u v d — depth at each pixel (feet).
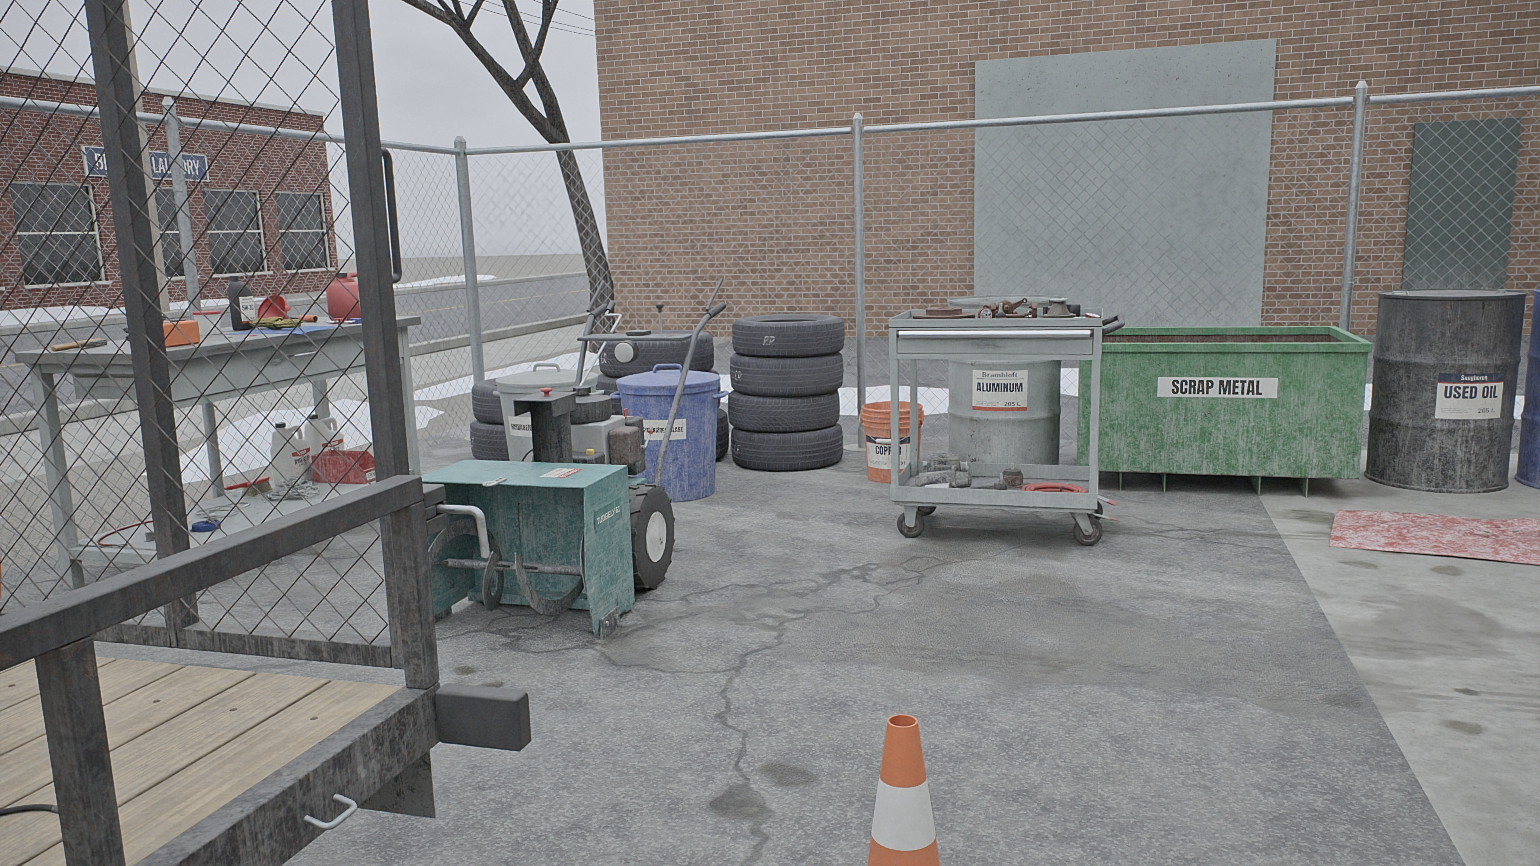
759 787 8.355
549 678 10.536
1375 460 17.258
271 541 4.658
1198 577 12.935
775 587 13.016
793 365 18.840
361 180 5.589
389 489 5.420
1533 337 16.606
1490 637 10.889
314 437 17.276
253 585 13.711
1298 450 16.277
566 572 11.774
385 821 8.038
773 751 8.924
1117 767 8.505
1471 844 7.362
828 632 11.514
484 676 10.633
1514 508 15.523
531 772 8.699
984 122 19.346
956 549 14.327
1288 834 7.529
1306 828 7.597
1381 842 7.408
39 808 4.716
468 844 7.697
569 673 10.641
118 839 3.974
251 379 14.288
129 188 6.014
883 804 6.030
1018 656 10.731
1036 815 7.850
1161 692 9.827
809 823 7.830
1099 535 14.272
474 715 5.710
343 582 13.717
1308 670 10.216
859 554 14.232
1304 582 12.656
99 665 6.359
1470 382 16.120
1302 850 7.337
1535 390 16.540
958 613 11.965
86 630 3.823
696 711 9.711
